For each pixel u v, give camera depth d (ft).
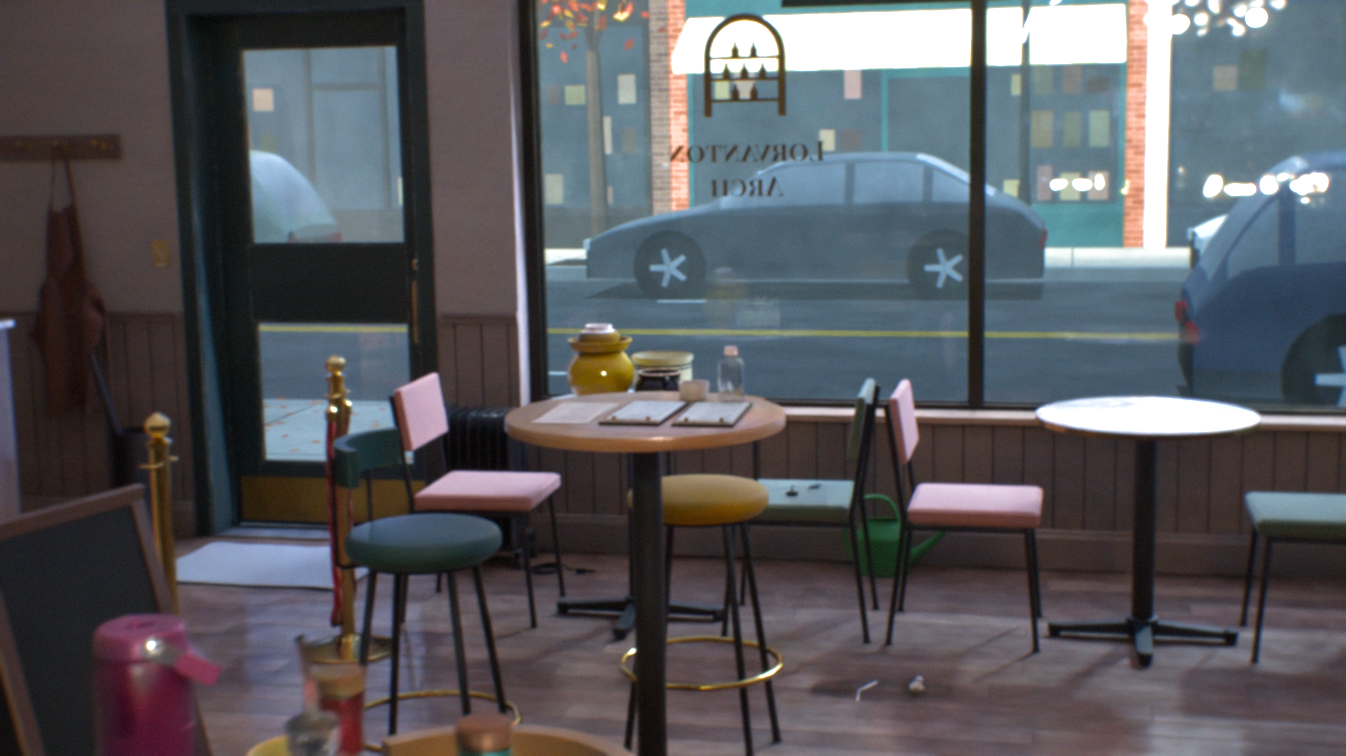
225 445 25.013
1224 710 16.861
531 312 23.660
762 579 21.908
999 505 18.896
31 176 24.551
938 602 20.726
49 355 24.419
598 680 18.096
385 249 24.284
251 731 16.788
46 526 12.959
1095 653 18.678
